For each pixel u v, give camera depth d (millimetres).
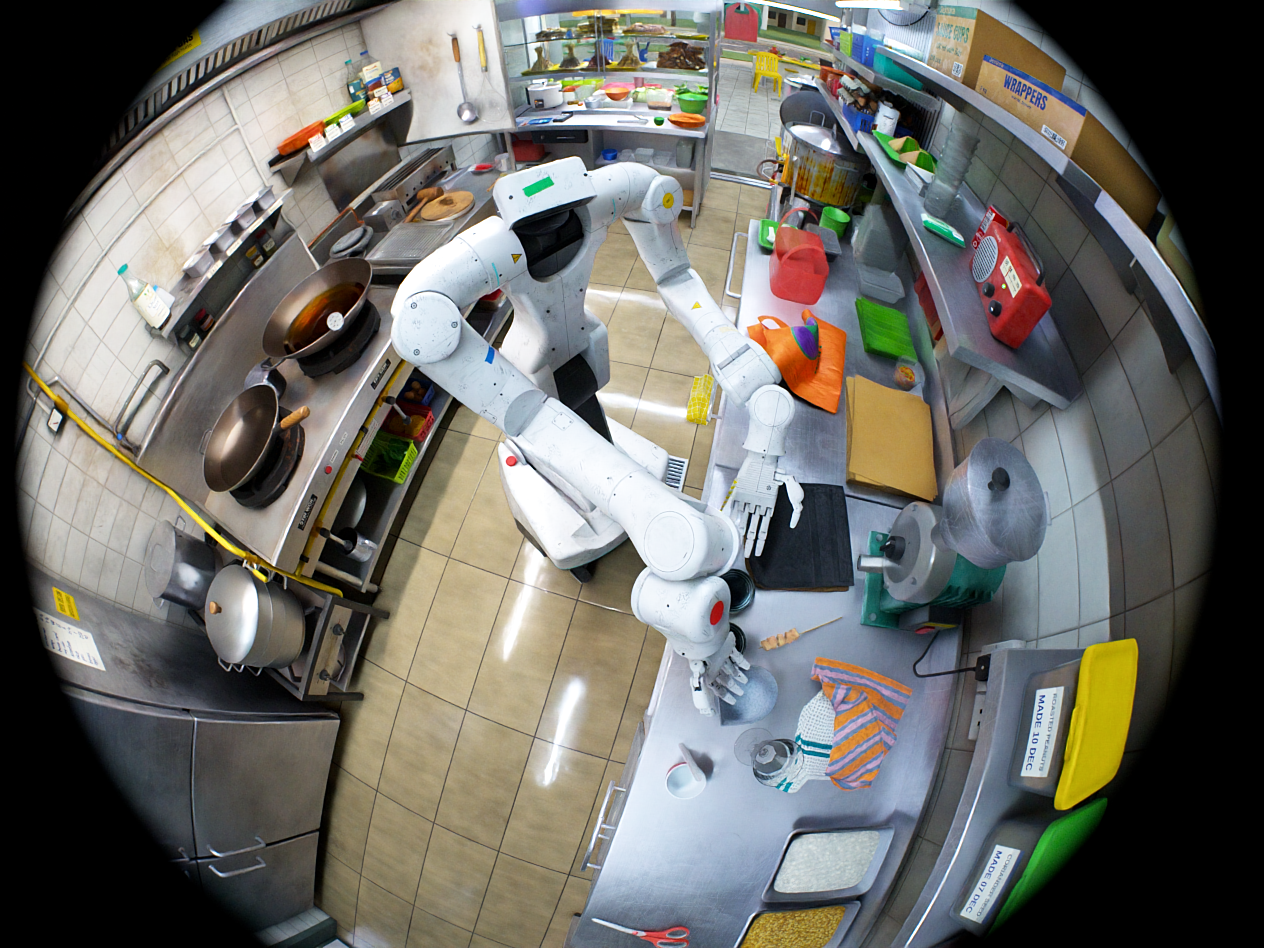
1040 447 493
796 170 1209
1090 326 344
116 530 651
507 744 1359
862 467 862
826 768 585
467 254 490
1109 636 227
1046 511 357
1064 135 156
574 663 1515
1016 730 224
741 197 3003
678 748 649
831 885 433
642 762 639
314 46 753
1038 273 365
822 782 585
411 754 1315
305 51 733
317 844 917
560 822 1199
